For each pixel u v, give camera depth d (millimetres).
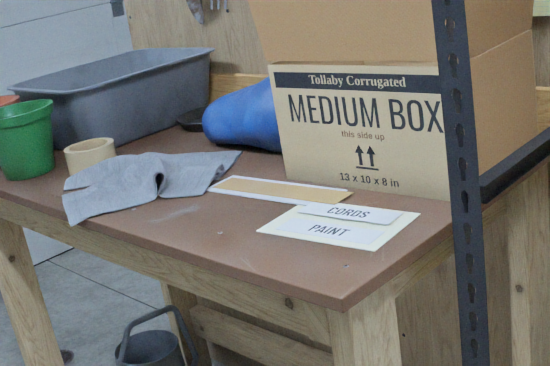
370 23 974
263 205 1093
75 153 1360
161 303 2686
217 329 2023
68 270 3088
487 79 996
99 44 3309
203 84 1687
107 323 2586
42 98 1533
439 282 1517
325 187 1120
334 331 876
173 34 1861
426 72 958
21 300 1702
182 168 1279
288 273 864
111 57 1844
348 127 1075
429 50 938
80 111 1465
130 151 1501
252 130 1308
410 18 931
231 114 1363
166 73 1597
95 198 1206
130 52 1883
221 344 2036
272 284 862
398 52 971
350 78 1042
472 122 751
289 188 1136
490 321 1455
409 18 932
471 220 791
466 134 760
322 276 844
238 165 1302
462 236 806
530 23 1090
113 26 3353
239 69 1730
